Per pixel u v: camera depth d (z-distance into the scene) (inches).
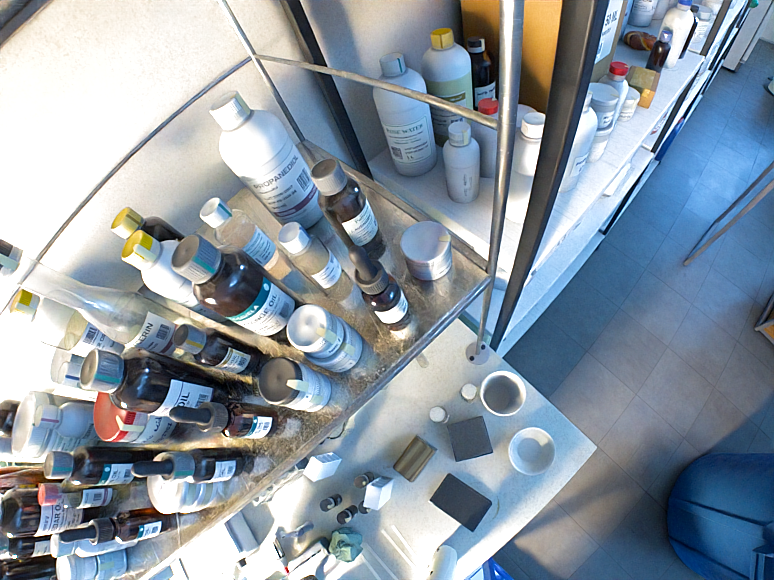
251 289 9.15
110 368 7.25
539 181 9.62
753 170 54.19
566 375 51.10
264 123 9.99
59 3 6.87
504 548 41.18
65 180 11.41
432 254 10.27
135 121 12.33
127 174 13.68
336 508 21.40
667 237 55.51
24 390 15.02
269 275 10.30
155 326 11.46
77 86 9.43
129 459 10.33
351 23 16.13
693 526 28.25
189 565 19.38
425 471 21.14
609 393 47.25
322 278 11.12
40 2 5.80
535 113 12.70
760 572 14.50
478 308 32.55
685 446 38.74
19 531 6.97
